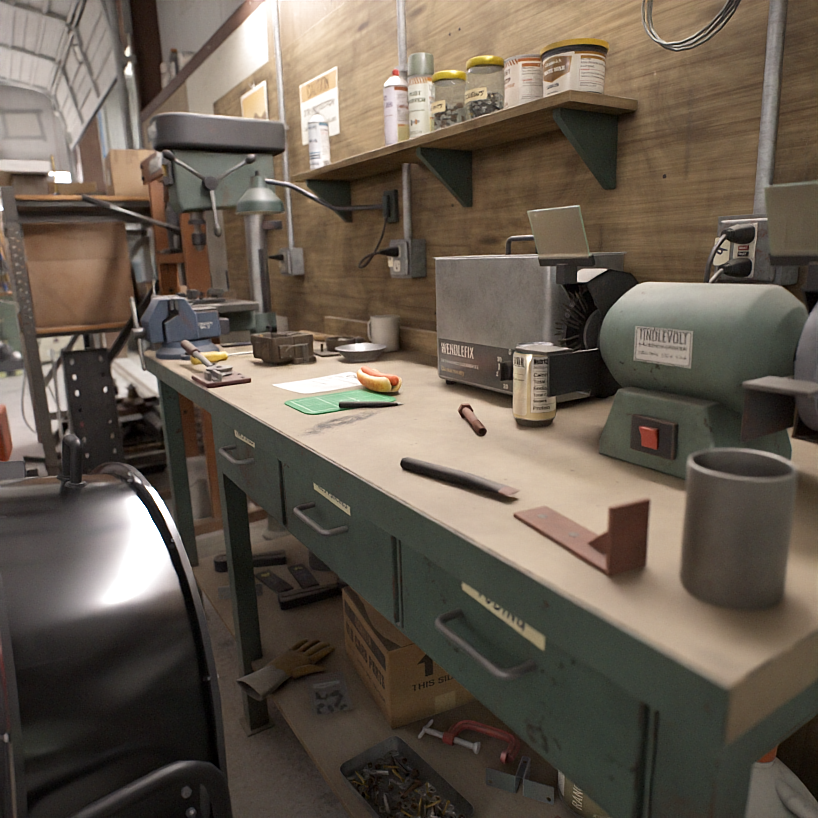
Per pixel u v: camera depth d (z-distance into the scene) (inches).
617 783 20.18
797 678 16.94
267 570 79.56
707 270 35.76
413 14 65.13
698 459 19.71
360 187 79.59
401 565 31.00
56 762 25.90
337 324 84.60
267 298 94.60
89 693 27.44
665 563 21.05
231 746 61.53
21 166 117.23
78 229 119.38
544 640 22.18
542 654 22.41
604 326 31.75
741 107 38.82
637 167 45.70
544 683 22.56
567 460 31.76
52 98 286.02
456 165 60.01
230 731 63.53
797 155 36.56
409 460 30.88
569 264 32.53
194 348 62.68
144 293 130.94
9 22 210.61
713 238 41.68
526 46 52.84
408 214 69.30
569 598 19.22
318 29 82.62
